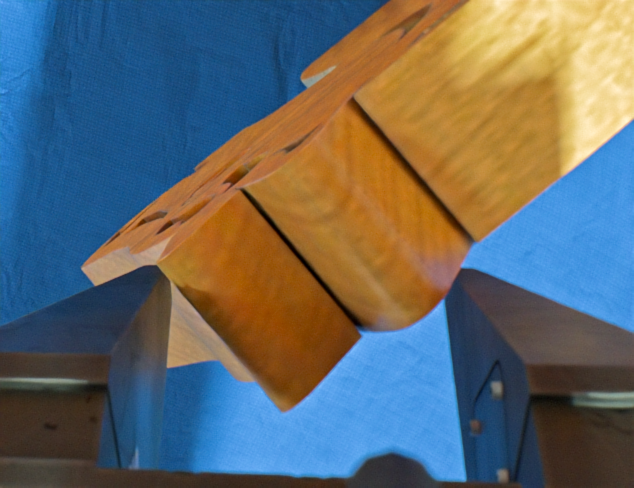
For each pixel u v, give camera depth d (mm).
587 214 424
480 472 221
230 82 442
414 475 101
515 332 198
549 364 177
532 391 174
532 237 428
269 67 438
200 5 440
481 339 218
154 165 451
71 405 184
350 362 447
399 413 446
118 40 448
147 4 444
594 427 171
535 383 175
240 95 442
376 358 445
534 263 429
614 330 199
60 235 462
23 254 465
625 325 426
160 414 255
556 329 200
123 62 448
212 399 459
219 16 439
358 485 103
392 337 442
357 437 450
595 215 423
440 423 443
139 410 221
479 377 221
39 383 186
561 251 427
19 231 465
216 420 459
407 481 98
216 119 444
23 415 184
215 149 446
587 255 426
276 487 166
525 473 180
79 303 230
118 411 195
